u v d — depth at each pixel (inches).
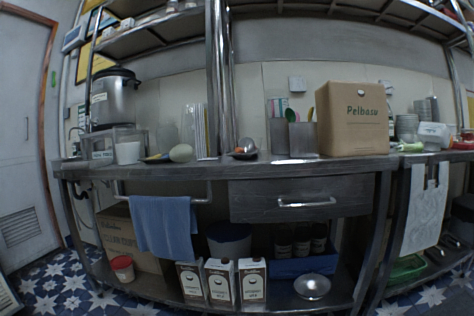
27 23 24.55
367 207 17.73
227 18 33.56
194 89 39.94
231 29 35.78
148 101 41.96
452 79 27.19
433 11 17.11
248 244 32.73
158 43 37.79
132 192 45.33
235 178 19.55
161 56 40.58
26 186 34.93
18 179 31.96
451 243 20.87
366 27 32.08
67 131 48.04
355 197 17.87
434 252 21.69
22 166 33.87
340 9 30.62
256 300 23.72
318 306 20.87
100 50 33.36
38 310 16.09
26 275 24.08
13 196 29.28
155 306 29.64
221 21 25.90
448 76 28.14
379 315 20.19
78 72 45.15
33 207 36.94
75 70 45.73
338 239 38.53
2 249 20.53
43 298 20.28
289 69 36.46
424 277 17.47
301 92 36.65
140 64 41.64
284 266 28.09
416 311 16.33
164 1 35.60
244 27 36.96
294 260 27.75
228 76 37.24
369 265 18.69
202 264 25.50
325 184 18.27
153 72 41.31
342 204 18.18
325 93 19.79
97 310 24.32
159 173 20.76
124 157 24.66
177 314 28.18
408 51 30.53
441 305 13.39
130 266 28.94
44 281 25.84
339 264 29.74
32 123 37.58
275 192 19.15
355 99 18.03
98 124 28.43
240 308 22.81
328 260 26.98
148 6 36.79
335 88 18.08
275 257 31.89
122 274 26.32
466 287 11.98
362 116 18.11
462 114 27.03
